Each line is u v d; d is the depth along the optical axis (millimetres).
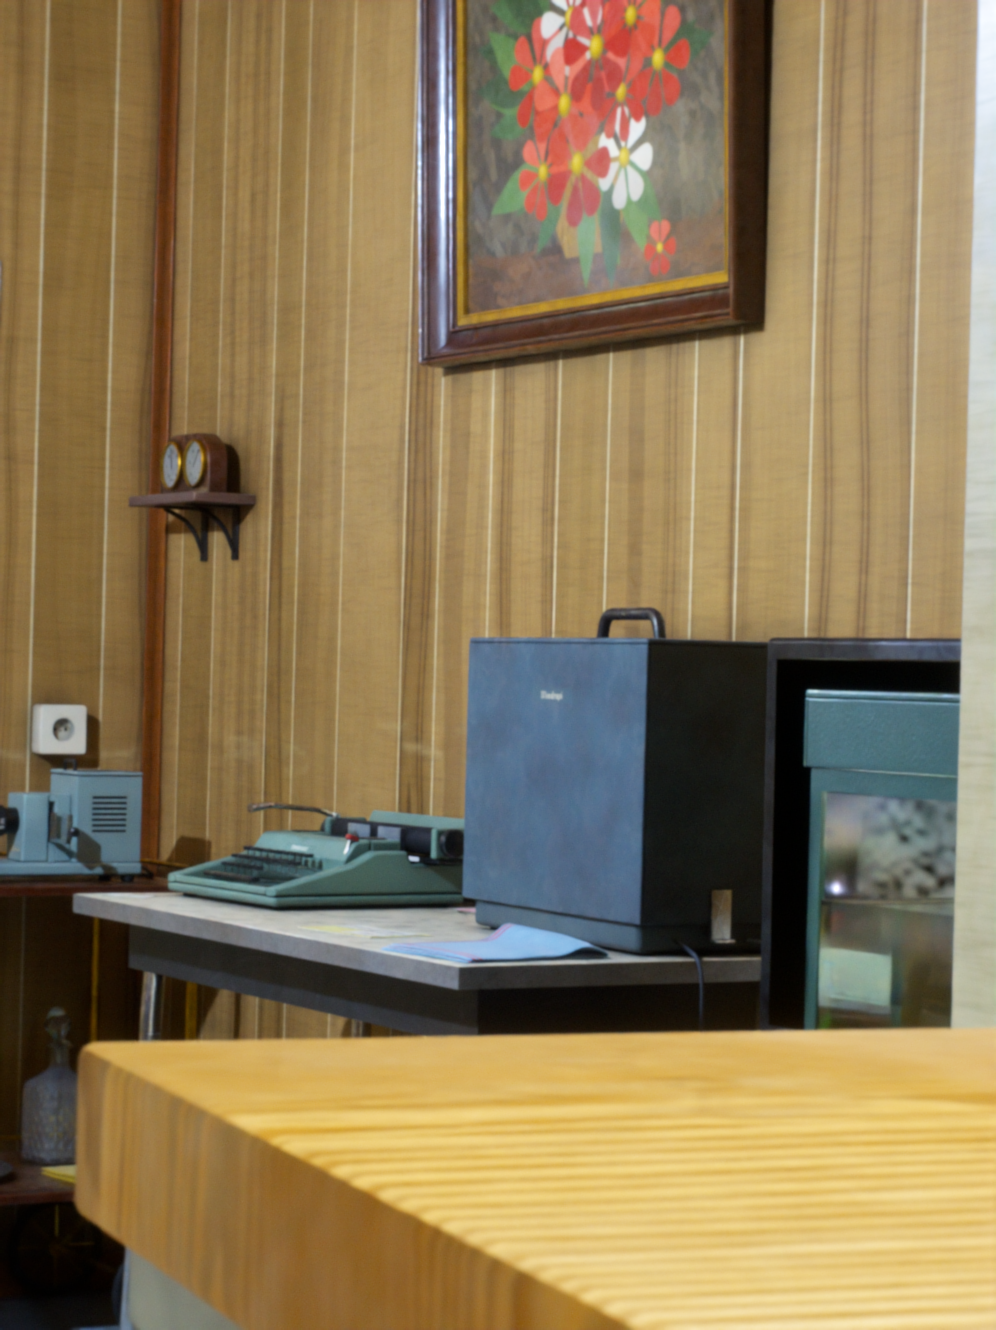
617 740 3724
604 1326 389
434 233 4569
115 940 5442
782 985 3459
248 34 5209
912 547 3645
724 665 3719
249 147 5195
